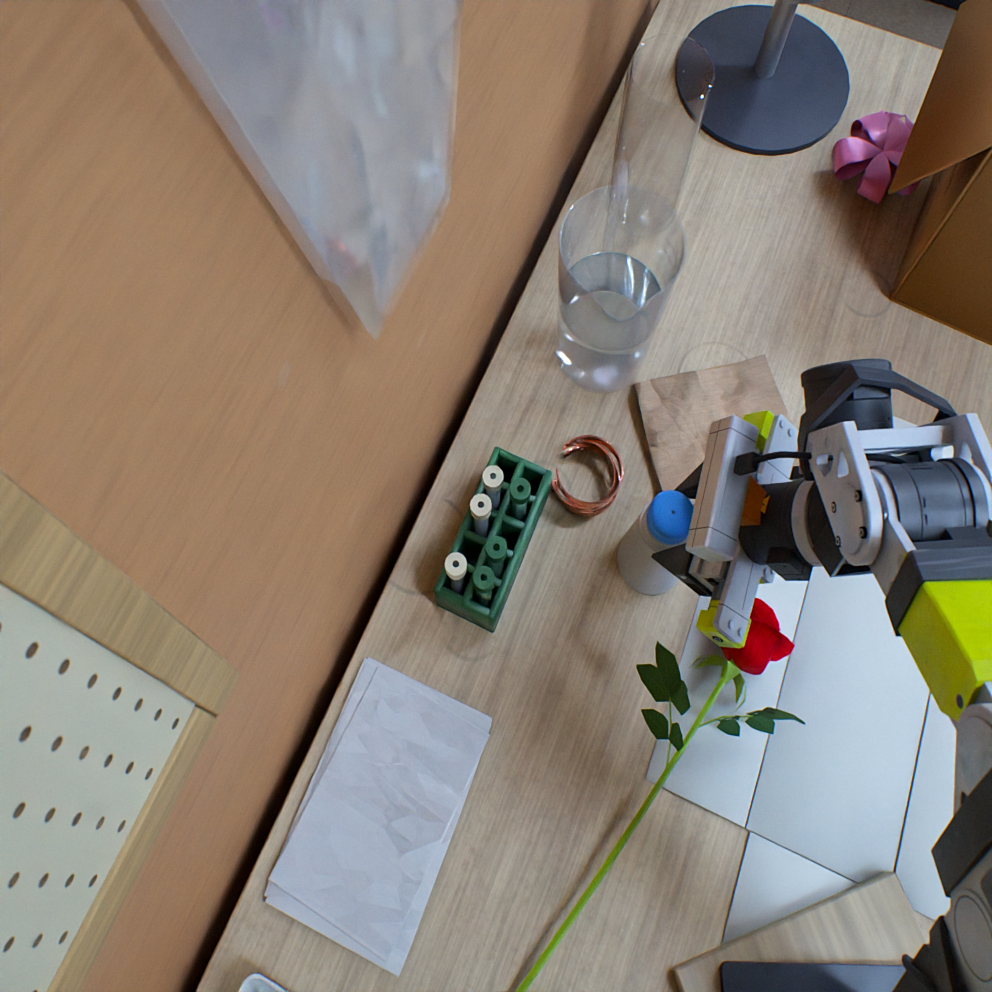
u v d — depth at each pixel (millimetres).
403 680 756
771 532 599
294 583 620
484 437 841
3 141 250
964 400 841
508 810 720
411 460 802
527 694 753
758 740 731
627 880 698
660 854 705
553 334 880
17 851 348
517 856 707
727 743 731
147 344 351
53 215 278
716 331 876
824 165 945
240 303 409
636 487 818
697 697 746
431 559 799
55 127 266
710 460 603
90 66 271
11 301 274
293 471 543
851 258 902
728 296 890
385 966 675
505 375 865
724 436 597
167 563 432
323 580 681
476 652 767
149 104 302
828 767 723
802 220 921
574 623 774
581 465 828
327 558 671
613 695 751
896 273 894
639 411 846
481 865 705
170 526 422
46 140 265
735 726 715
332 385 554
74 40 261
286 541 575
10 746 317
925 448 535
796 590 776
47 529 286
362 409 624
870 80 986
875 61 996
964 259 797
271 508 532
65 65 261
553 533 804
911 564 436
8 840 339
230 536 490
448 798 717
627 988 671
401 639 773
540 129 814
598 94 1004
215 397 418
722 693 746
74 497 341
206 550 468
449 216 653
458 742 733
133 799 434
